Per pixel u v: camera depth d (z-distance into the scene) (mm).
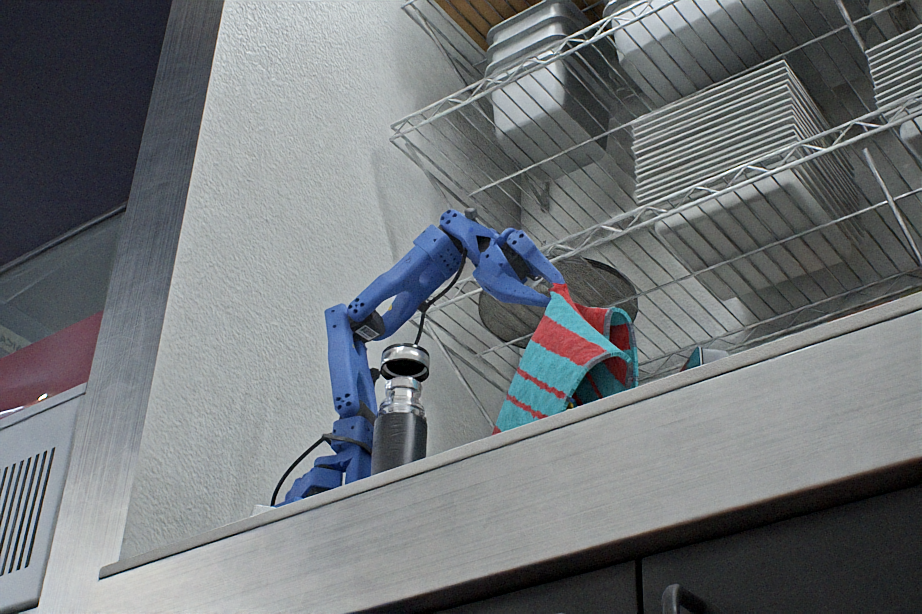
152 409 1577
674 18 1967
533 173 2212
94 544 1504
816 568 941
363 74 2192
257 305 1790
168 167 1816
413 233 2157
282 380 1781
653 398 1068
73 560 1513
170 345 1635
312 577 1198
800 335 1014
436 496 1155
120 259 1774
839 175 1923
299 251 1902
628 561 1039
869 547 925
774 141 1807
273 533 1257
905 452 914
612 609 1025
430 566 1121
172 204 1762
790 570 952
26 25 4100
